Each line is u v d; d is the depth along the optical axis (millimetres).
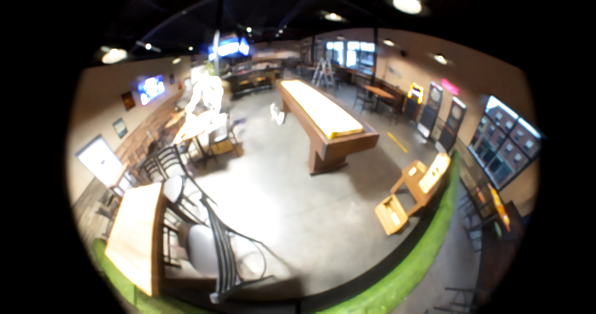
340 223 1274
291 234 1182
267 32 7129
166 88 2534
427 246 343
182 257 480
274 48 11529
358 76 6055
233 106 3741
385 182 1669
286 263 908
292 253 1008
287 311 255
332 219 1319
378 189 1588
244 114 3186
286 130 2577
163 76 1859
